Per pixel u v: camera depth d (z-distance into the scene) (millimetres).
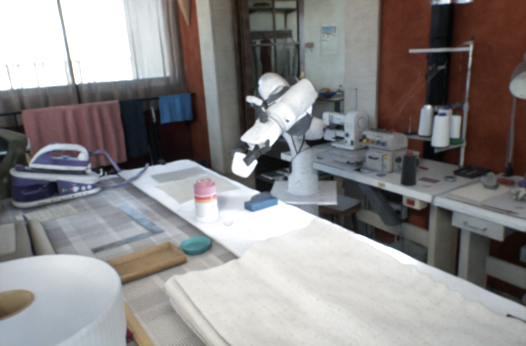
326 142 3348
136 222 1721
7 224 1572
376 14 2998
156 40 5381
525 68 1859
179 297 1059
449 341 856
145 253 1423
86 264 656
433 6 2513
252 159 1331
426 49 2516
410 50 2588
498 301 1067
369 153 2553
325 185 2351
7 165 2145
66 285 601
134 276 1283
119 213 1823
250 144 1382
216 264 1355
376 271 1124
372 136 2545
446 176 2333
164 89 5562
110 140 5094
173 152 5869
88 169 2098
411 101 2939
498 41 2416
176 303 1117
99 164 5084
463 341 845
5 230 1544
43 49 4703
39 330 510
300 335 943
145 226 1667
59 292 585
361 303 994
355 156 2712
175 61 5565
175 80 5588
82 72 4965
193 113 5756
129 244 1529
